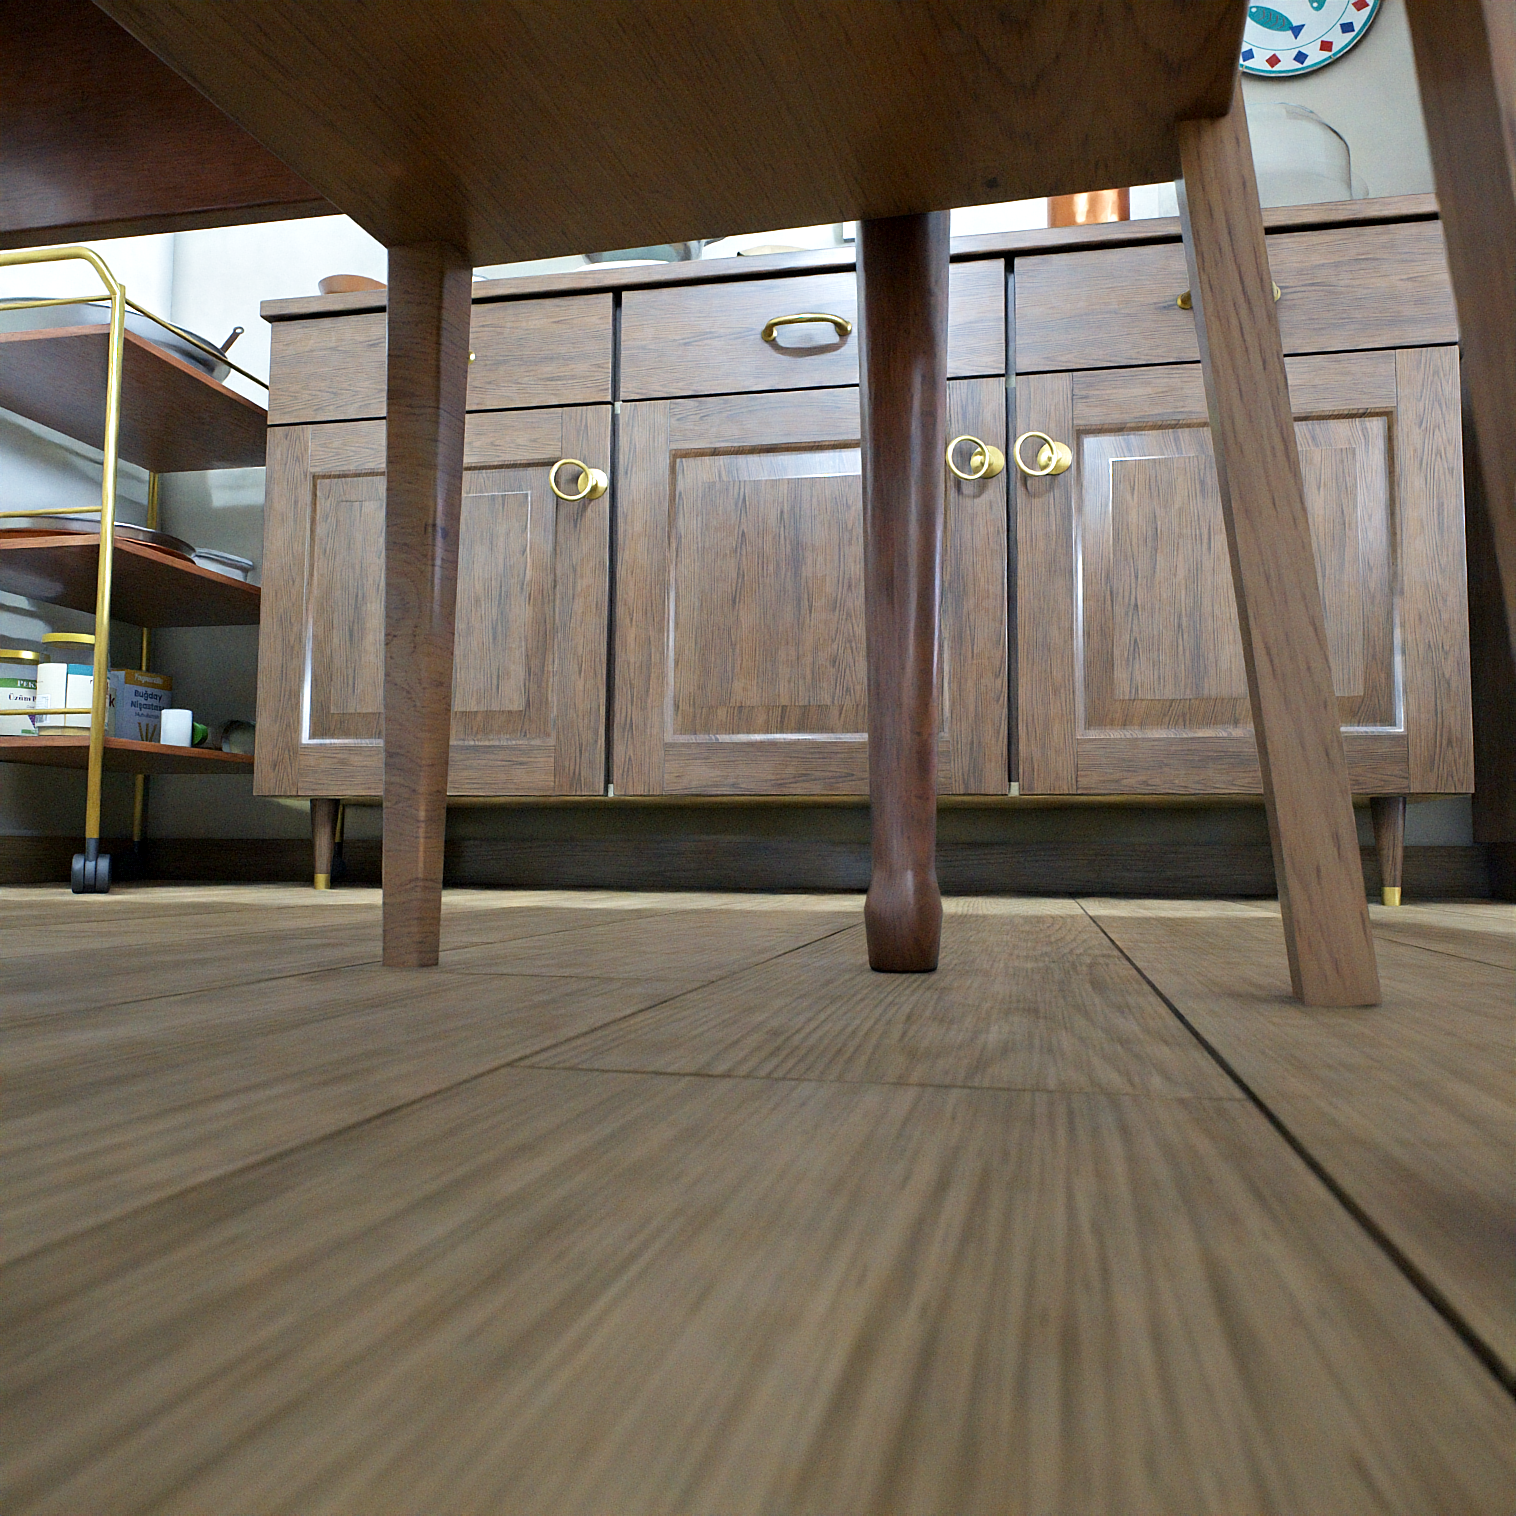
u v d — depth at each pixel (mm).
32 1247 187
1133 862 1964
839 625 1643
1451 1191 224
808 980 584
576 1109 289
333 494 1815
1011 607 1617
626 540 1712
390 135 558
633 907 1326
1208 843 1952
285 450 1832
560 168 584
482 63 507
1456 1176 234
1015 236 1620
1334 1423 132
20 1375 141
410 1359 147
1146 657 1560
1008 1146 256
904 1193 220
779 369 1685
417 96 529
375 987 540
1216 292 534
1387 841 1527
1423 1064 361
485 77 516
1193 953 762
